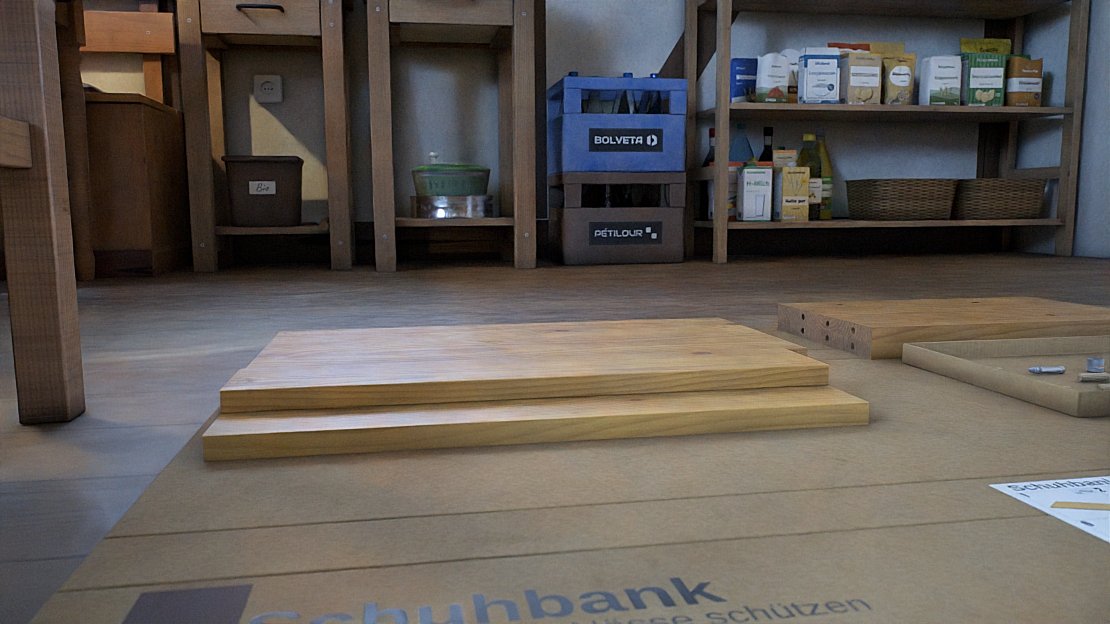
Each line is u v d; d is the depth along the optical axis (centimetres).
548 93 272.6
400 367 73.9
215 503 51.0
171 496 52.3
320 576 40.8
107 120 217.4
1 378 91.9
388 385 67.5
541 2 274.0
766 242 297.5
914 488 52.8
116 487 55.9
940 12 289.4
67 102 206.1
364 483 54.5
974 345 94.9
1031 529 46.1
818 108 259.4
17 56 68.5
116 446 65.5
